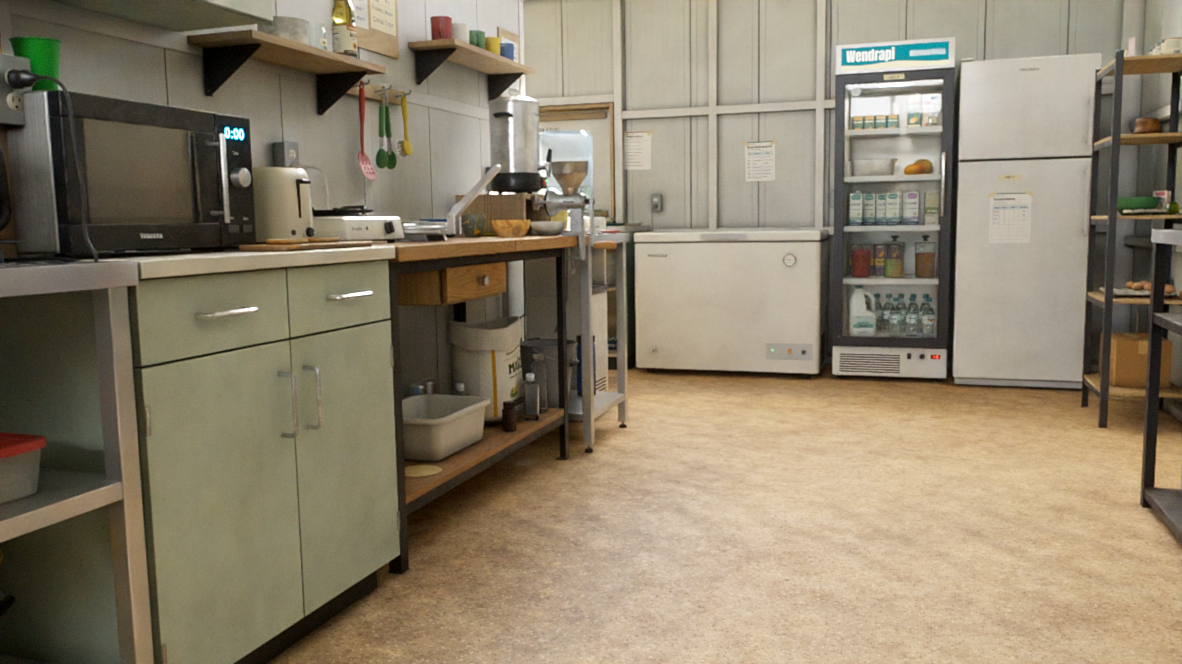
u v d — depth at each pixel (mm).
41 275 1399
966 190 5074
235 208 2029
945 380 5433
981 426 4235
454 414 2981
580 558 2657
